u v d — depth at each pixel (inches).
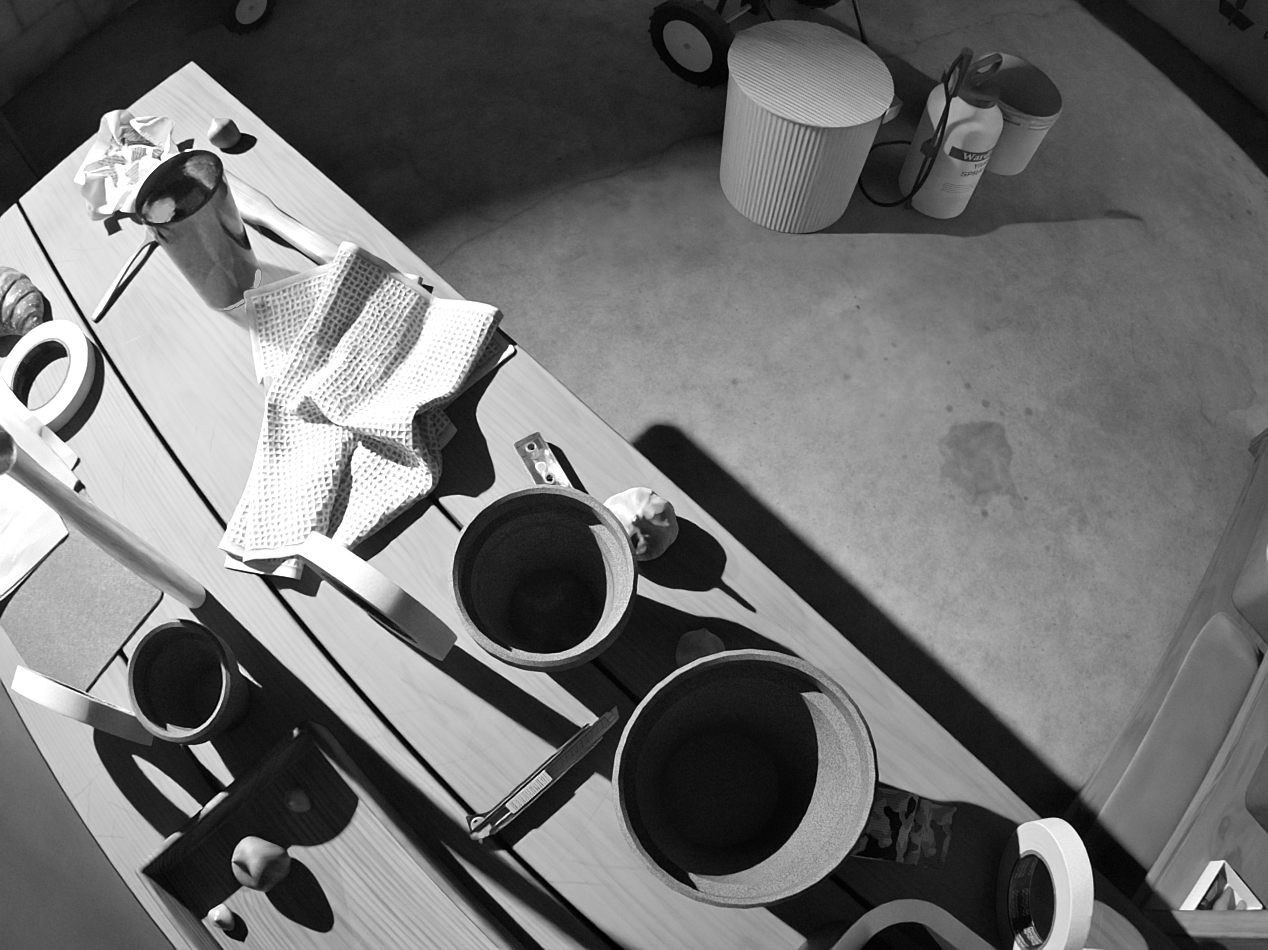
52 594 25.32
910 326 69.61
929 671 58.49
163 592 25.63
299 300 29.08
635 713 19.38
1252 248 76.06
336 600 25.72
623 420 65.84
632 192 74.53
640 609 25.78
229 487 27.10
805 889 17.71
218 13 87.65
